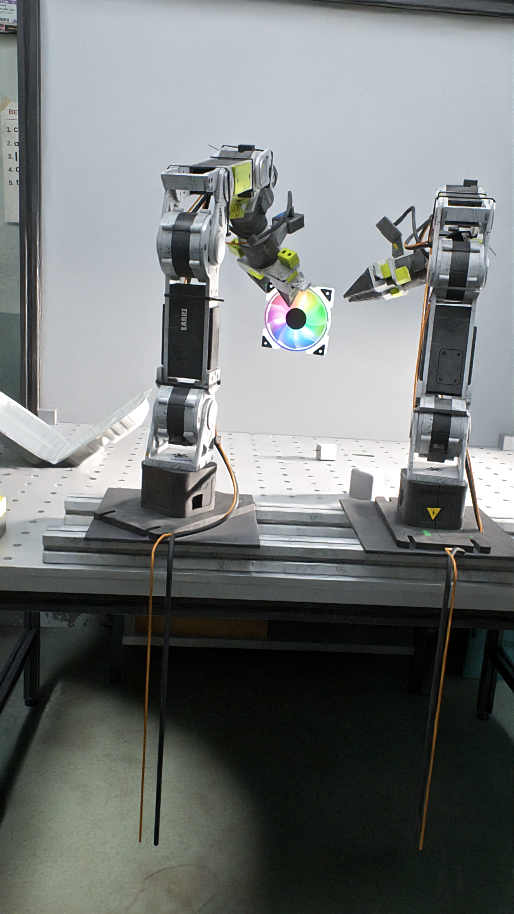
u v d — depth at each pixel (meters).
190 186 0.996
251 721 2.011
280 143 1.768
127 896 1.447
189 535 1.043
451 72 1.755
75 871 1.496
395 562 1.072
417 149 1.788
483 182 1.814
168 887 1.473
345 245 1.828
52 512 1.238
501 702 2.193
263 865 1.541
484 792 1.808
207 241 1.014
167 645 0.991
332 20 1.716
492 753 1.956
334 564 1.061
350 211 1.811
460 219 1.099
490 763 1.916
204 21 1.702
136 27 1.697
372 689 2.207
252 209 1.243
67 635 2.390
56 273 1.805
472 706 2.161
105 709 2.019
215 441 1.128
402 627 2.285
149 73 1.719
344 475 1.588
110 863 1.520
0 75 2.067
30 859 1.518
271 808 1.700
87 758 1.822
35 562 1.037
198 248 1.004
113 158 1.754
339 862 1.564
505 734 2.042
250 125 1.755
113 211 1.780
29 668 1.993
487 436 1.958
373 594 1.061
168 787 1.743
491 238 1.845
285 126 1.760
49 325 1.831
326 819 1.679
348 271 1.843
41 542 1.109
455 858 1.599
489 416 1.946
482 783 1.839
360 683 2.234
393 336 1.885
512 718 2.118
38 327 1.796
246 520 1.120
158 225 1.793
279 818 1.672
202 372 1.079
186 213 1.026
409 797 1.769
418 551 1.046
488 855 1.615
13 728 1.916
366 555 1.060
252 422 1.914
